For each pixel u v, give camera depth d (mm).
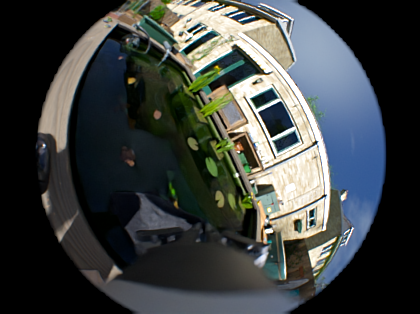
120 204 162
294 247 2257
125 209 166
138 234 57
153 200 192
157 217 170
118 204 157
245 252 63
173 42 708
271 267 1312
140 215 179
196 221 148
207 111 996
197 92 1140
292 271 1271
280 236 2034
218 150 939
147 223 171
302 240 2312
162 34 528
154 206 182
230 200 710
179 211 162
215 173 689
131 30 236
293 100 2169
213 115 1063
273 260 1446
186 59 2915
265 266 1427
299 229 2366
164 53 728
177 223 155
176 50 931
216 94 2513
